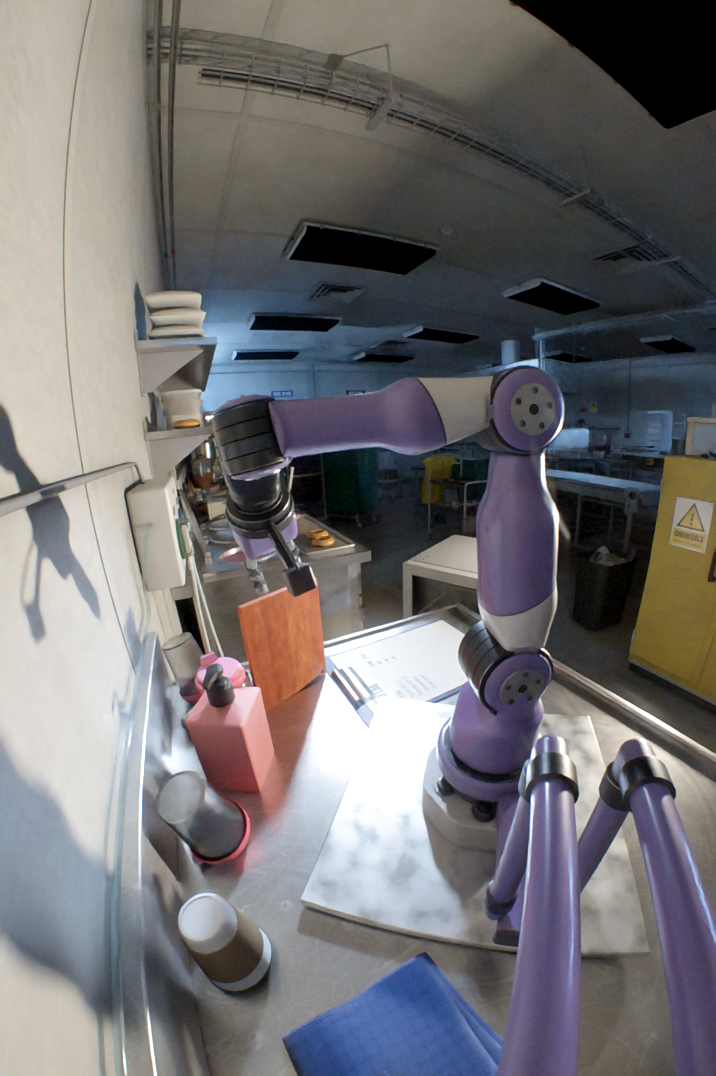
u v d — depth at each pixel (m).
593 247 2.486
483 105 1.172
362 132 1.397
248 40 0.789
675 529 1.519
